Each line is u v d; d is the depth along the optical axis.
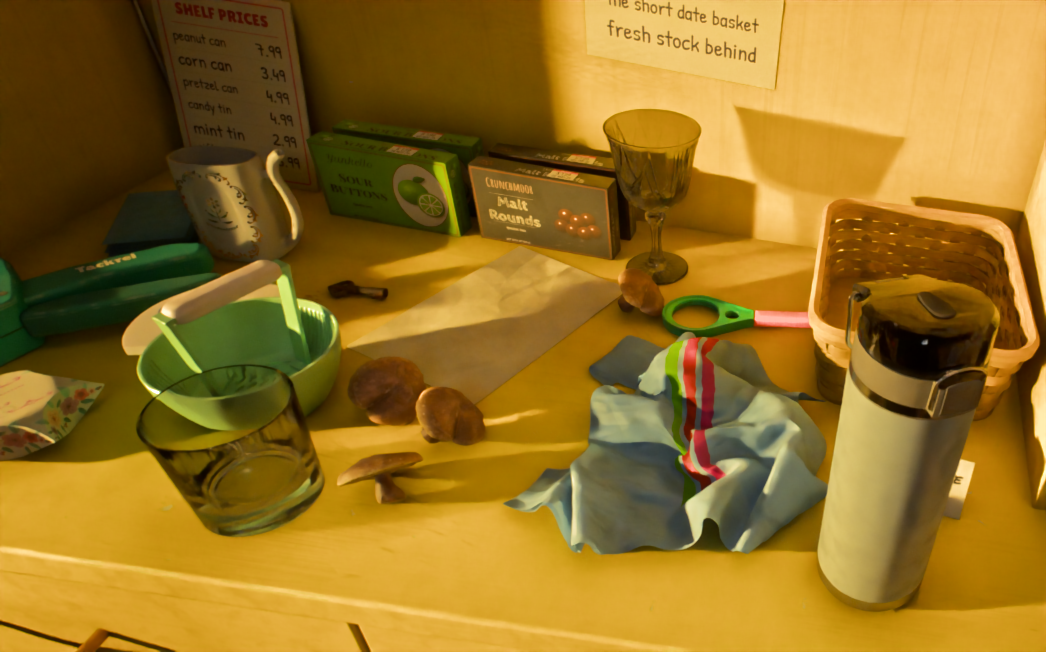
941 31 0.761
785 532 0.589
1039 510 0.639
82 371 0.628
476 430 0.610
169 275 0.703
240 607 0.545
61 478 0.547
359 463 0.540
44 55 0.735
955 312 0.411
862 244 0.855
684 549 0.565
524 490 0.589
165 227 0.767
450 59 0.822
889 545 0.489
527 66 0.820
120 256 0.691
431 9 0.792
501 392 0.669
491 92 0.841
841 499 0.488
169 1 0.804
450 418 0.596
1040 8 0.740
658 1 0.767
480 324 0.736
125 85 0.818
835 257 0.853
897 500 0.463
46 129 0.747
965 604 0.558
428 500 0.571
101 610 0.565
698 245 0.897
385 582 0.515
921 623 0.542
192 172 0.704
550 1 0.776
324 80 0.849
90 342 0.654
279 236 0.763
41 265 0.725
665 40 0.789
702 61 0.799
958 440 0.448
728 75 0.806
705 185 0.887
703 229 0.923
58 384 0.574
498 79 0.831
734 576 0.553
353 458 0.593
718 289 0.832
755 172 0.872
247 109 0.848
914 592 0.544
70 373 0.625
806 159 0.857
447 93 0.846
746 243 0.914
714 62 0.799
